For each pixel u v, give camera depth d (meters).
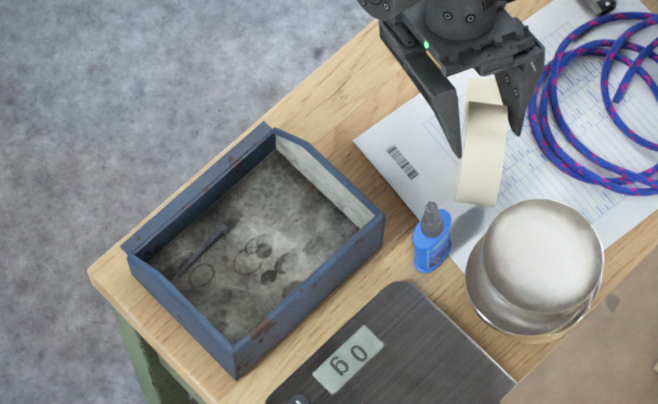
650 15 1.389
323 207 1.318
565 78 1.372
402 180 1.331
